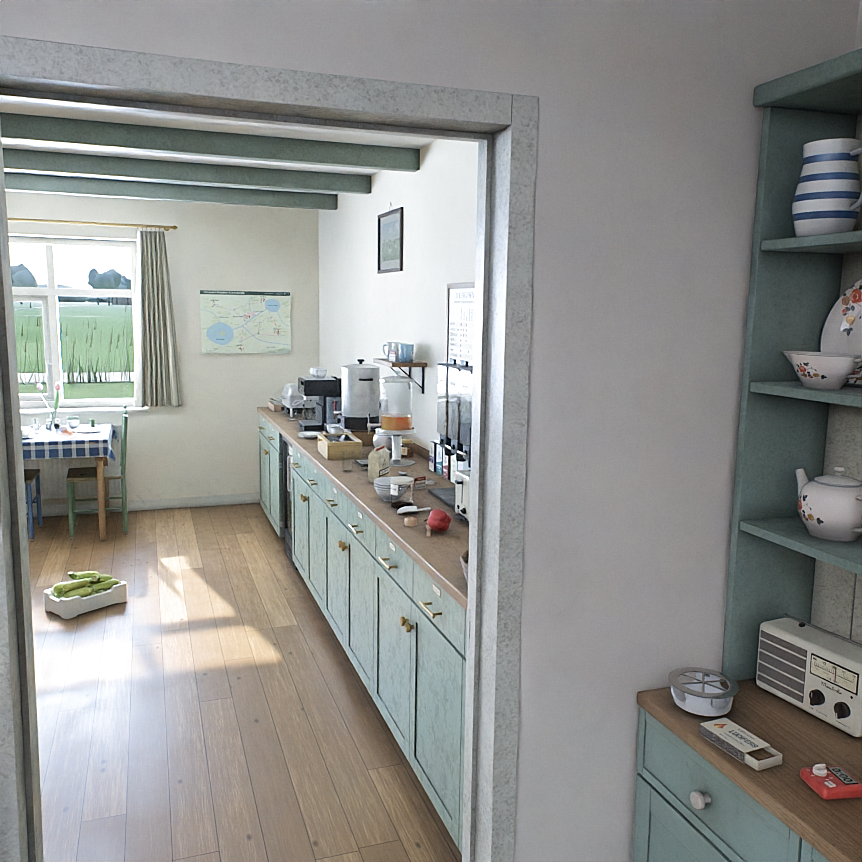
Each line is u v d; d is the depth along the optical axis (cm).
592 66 156.7
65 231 639.6
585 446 168.5
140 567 540.5
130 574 526.5
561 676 174.9
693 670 177.3
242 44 136.2
